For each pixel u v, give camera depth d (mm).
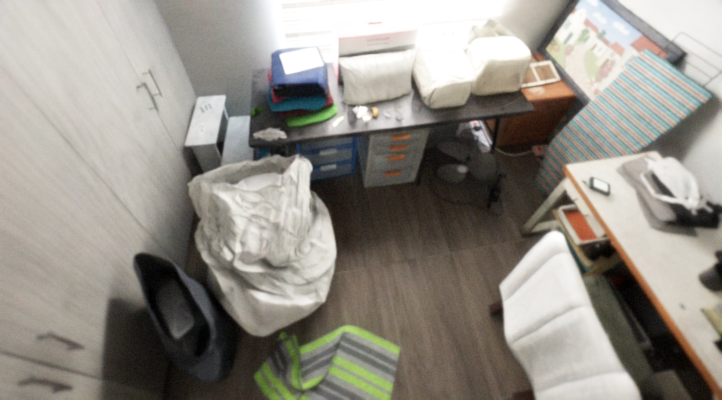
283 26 2238
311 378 1717
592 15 2277
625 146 1984
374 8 2195
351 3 2142
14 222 909
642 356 1462
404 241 2234
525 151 2751
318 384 1725
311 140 1959
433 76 2039
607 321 1545
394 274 2094
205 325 1470
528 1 2435
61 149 1106
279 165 1973
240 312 1653
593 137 2135
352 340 1855
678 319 1317
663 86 1802
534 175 2597
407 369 1775
